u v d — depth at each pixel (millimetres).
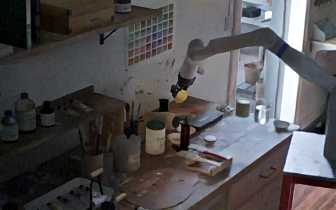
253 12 5637
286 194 2864
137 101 3420
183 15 3581
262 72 6100
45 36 2534
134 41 3266
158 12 2963
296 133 3208
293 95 5183
